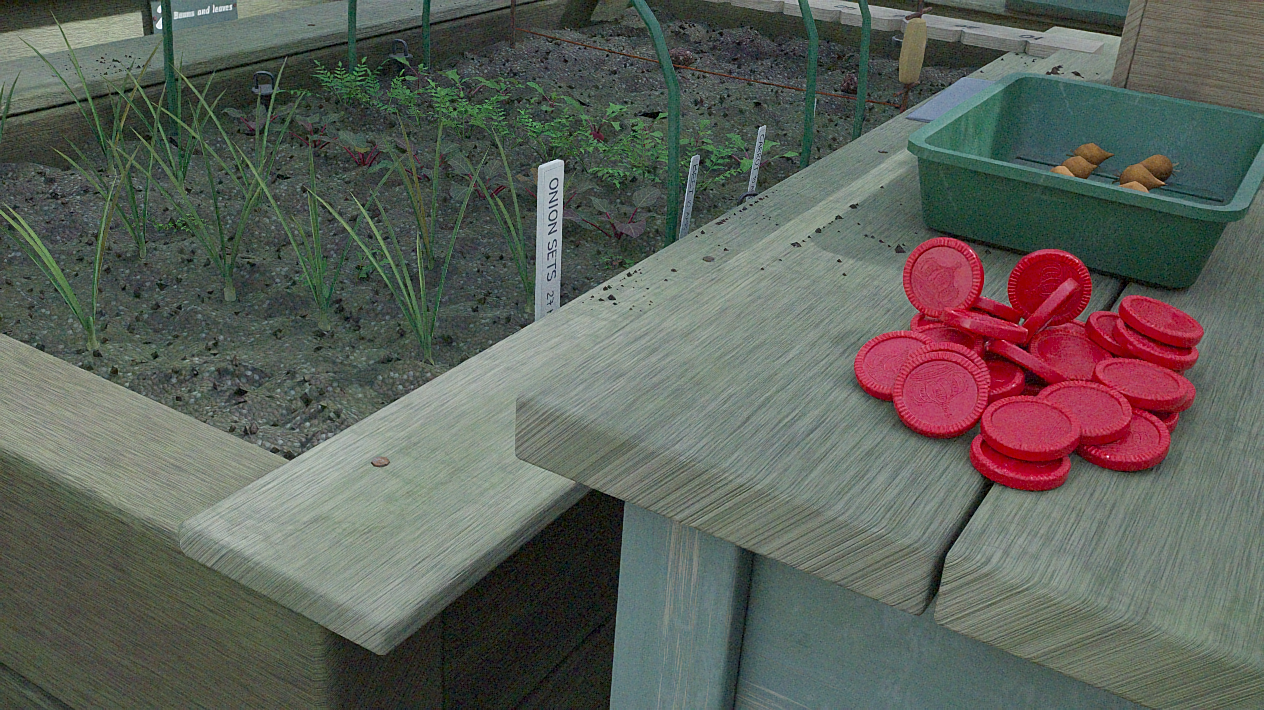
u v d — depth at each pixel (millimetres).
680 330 477
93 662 768
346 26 1719
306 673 644
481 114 1502
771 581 446
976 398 413
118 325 1010
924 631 418
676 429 407
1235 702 323
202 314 1018
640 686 484
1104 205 536
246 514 653
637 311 918
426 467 706
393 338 1032
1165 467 405
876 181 661
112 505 695
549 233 962
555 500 692
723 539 397
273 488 677
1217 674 323
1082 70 941
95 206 1237
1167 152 685
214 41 1592
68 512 717
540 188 940
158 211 1237
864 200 631
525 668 831
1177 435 425
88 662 772
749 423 414
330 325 1049
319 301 1019
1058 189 544
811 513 374
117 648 745
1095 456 402
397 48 1803
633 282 967
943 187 573
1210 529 373
